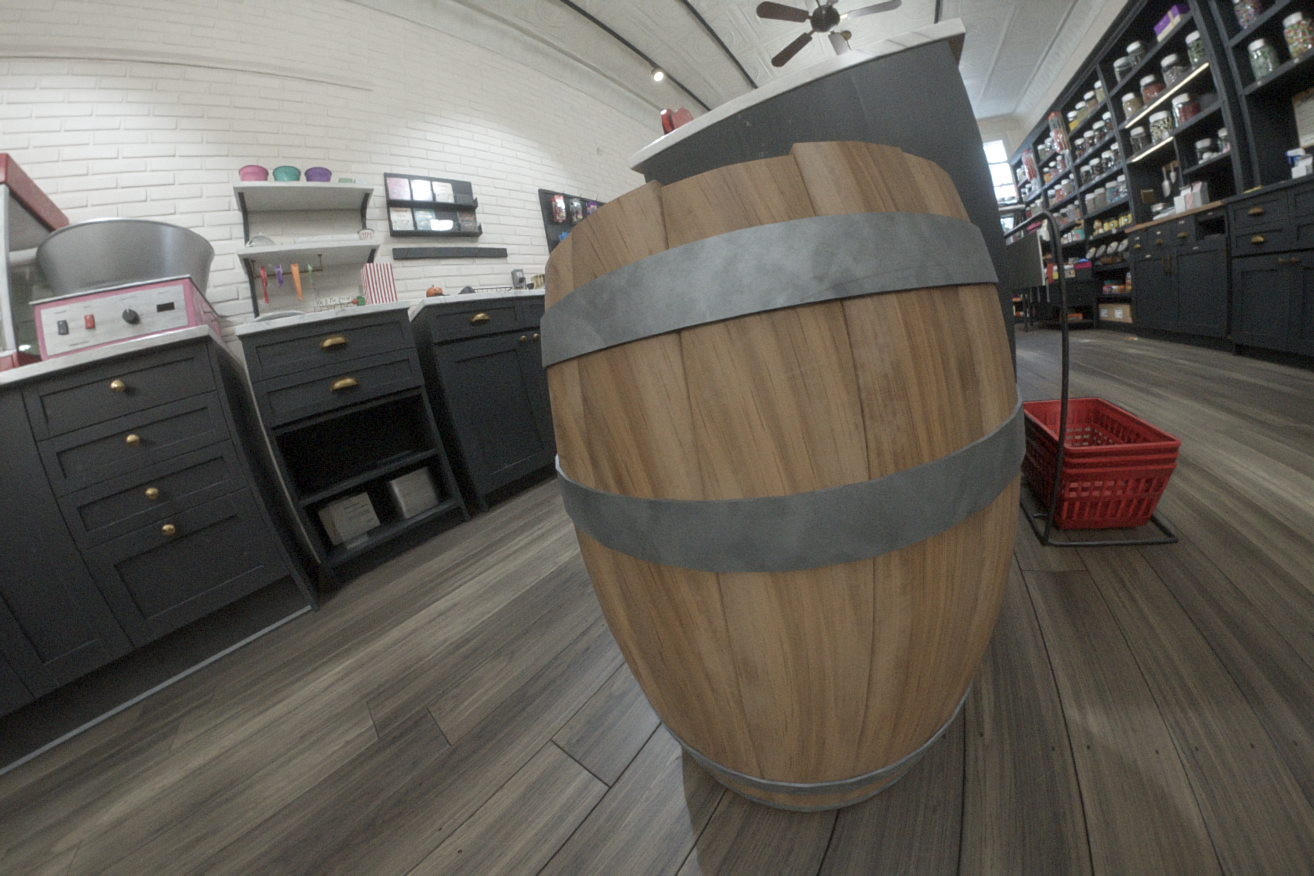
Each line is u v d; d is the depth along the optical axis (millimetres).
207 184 593
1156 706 156
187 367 452
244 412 680
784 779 181
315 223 995
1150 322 1464
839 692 139
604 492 166
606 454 162
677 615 157
